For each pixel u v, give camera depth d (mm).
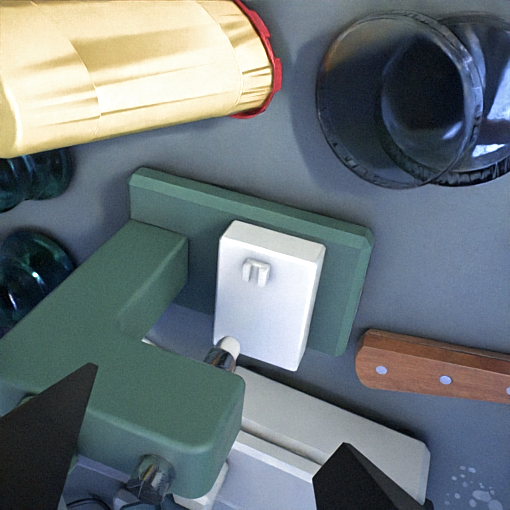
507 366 387
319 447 433
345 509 87
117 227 467
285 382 496
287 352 396
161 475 266
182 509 419
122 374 295
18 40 210
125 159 426
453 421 451
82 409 67
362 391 469
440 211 360
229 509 472
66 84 217
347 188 374
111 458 290
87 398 70
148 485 262
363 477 86
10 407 299
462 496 494
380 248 390
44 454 55
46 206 483
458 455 469
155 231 403
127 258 374
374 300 415
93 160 438
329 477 93
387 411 471
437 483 496
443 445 469
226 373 302
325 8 319
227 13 306
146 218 410
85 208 468
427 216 365
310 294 363
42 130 210
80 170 448
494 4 289
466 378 396
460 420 448
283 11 328
